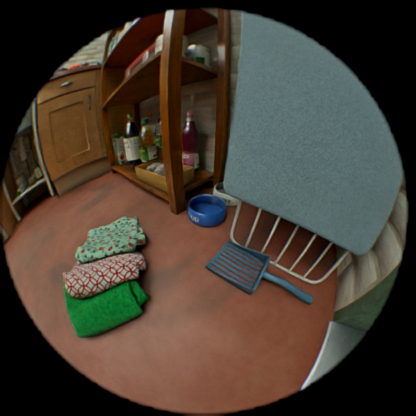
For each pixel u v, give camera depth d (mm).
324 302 176
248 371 98
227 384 80
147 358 115
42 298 109
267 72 126
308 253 304
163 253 317
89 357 69
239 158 237
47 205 483
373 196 88
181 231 383
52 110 249
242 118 200
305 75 90
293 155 173
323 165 144
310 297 183
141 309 182
